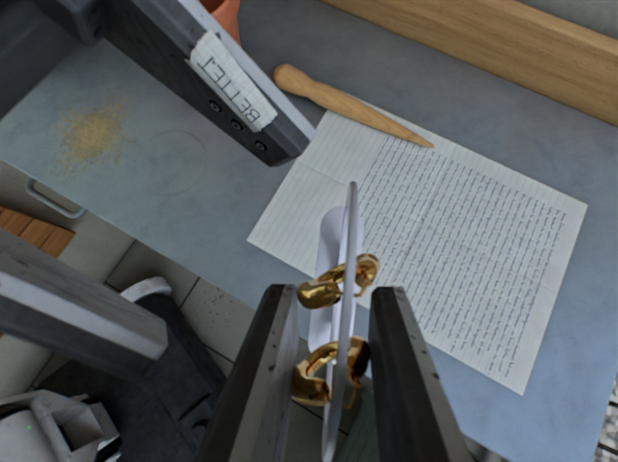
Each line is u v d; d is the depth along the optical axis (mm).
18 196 738
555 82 353
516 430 280
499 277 315
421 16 365
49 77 384
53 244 786
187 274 1180
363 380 1079
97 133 362
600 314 305
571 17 333
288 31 400
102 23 69
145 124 366
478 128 360
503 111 366
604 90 334
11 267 55
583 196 337
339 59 387
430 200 337
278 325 72
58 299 55
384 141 356
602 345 298
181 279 1175
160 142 359
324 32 399
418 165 348
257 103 70
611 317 304
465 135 358
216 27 65
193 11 62
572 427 280
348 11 406
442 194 338
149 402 914
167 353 927
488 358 295
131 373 62
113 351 60
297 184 343
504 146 354
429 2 347
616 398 1057
